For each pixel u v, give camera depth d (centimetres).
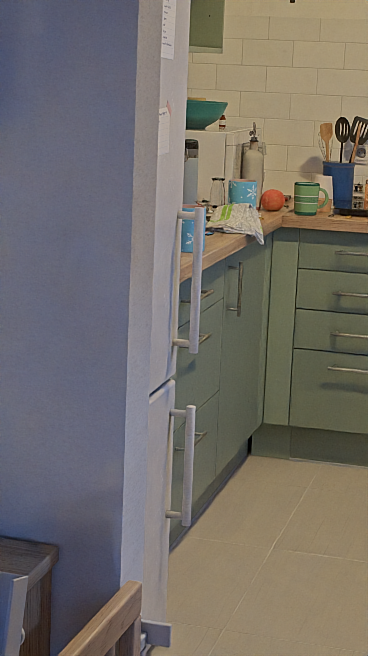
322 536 397.9
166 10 272.6
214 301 378.7
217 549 383.8
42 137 159.0
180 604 344.0
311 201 446.8
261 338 450.5
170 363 301.8
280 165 505.2
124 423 163.1
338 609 344.9
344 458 466.8
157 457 298.5
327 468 465.2
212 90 507.0
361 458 465.1
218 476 434.6
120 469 164.4
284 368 459.9
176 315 303.0
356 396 454.7
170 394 304.4
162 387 300.0
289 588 357.4
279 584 359.9
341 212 452.6
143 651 170.2
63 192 159.6
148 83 159.2
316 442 468.6
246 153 455.0
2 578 129.3
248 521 408.3
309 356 456.6
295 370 459.0
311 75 495.6
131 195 157.3
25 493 168.7
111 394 162.8
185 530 396.4
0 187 161.7
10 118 159.7
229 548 384.9
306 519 412.2
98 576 168.1
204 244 354.6
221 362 394.7
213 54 504.3
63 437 165.7
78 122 157.4
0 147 160.7
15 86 158.7
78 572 168.7
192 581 359.5
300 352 457.3
